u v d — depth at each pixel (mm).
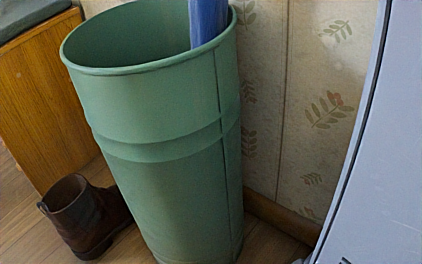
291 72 417
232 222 500
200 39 349
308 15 348
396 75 126
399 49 118
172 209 410
